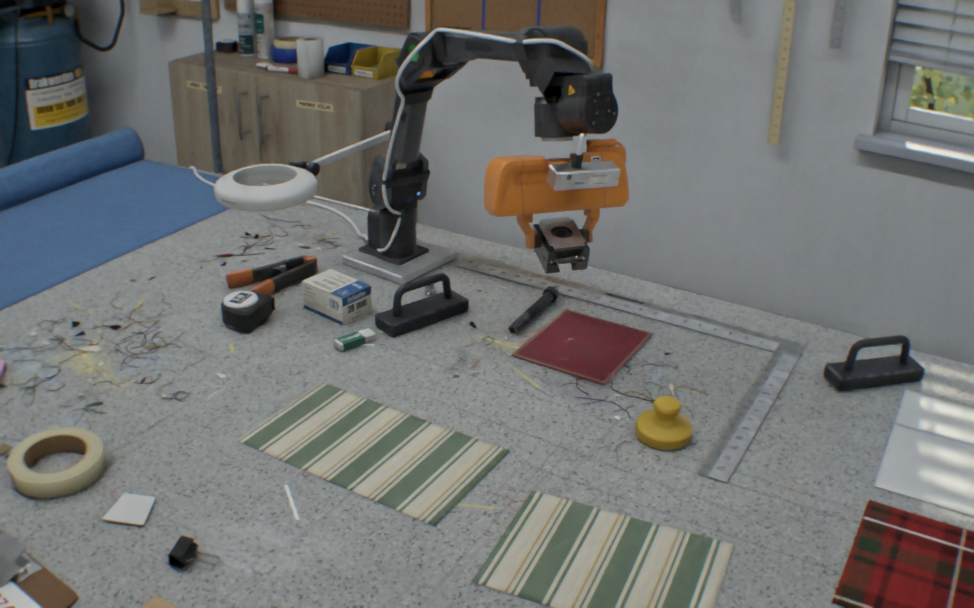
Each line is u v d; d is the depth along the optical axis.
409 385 1.299
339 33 3.081
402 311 1.450
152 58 3.601
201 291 1.548
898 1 2.186
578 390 1.296
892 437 1.194
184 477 1.095
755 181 2.535
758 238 2.592
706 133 2.558
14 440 1.145
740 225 2.606
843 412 1.252
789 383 1.320
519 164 1.184
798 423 1.227
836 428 1.217
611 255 2.861
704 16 2.436
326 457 1.140
